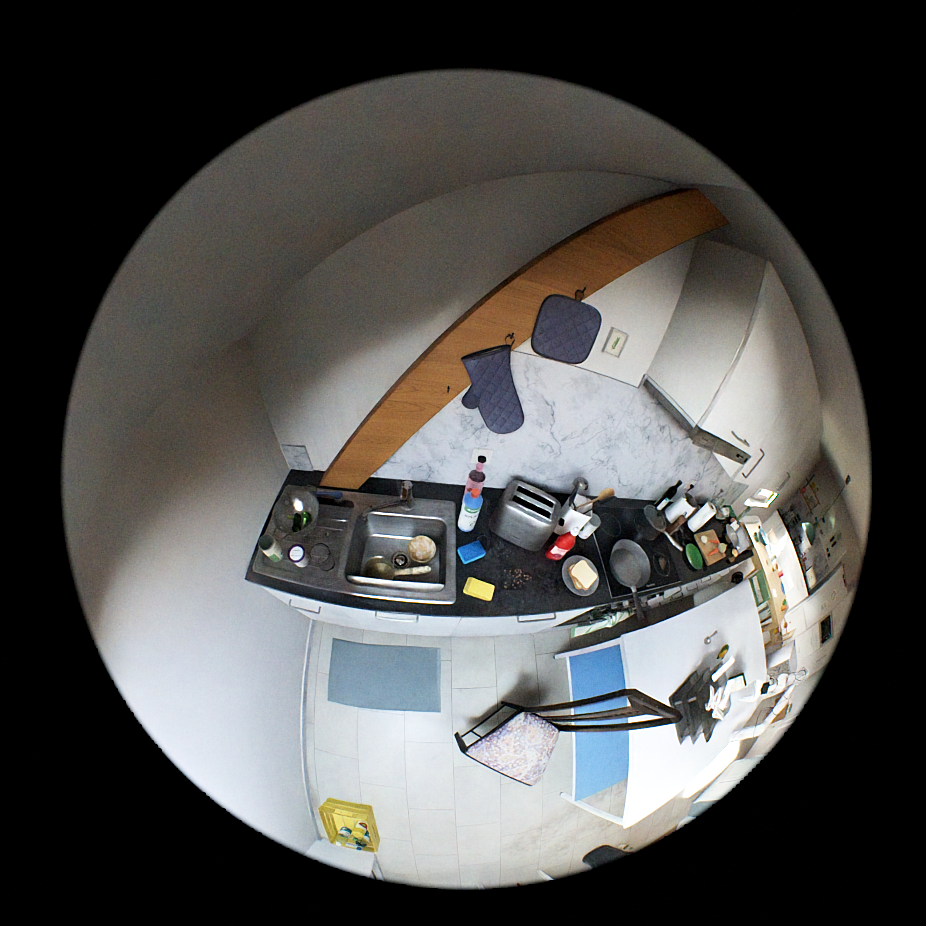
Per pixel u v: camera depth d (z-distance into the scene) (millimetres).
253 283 287
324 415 899
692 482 1252
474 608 830
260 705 535
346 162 101
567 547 920
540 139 119
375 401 873
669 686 666
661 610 1727
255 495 822
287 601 945
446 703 1166
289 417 885
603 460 1107
